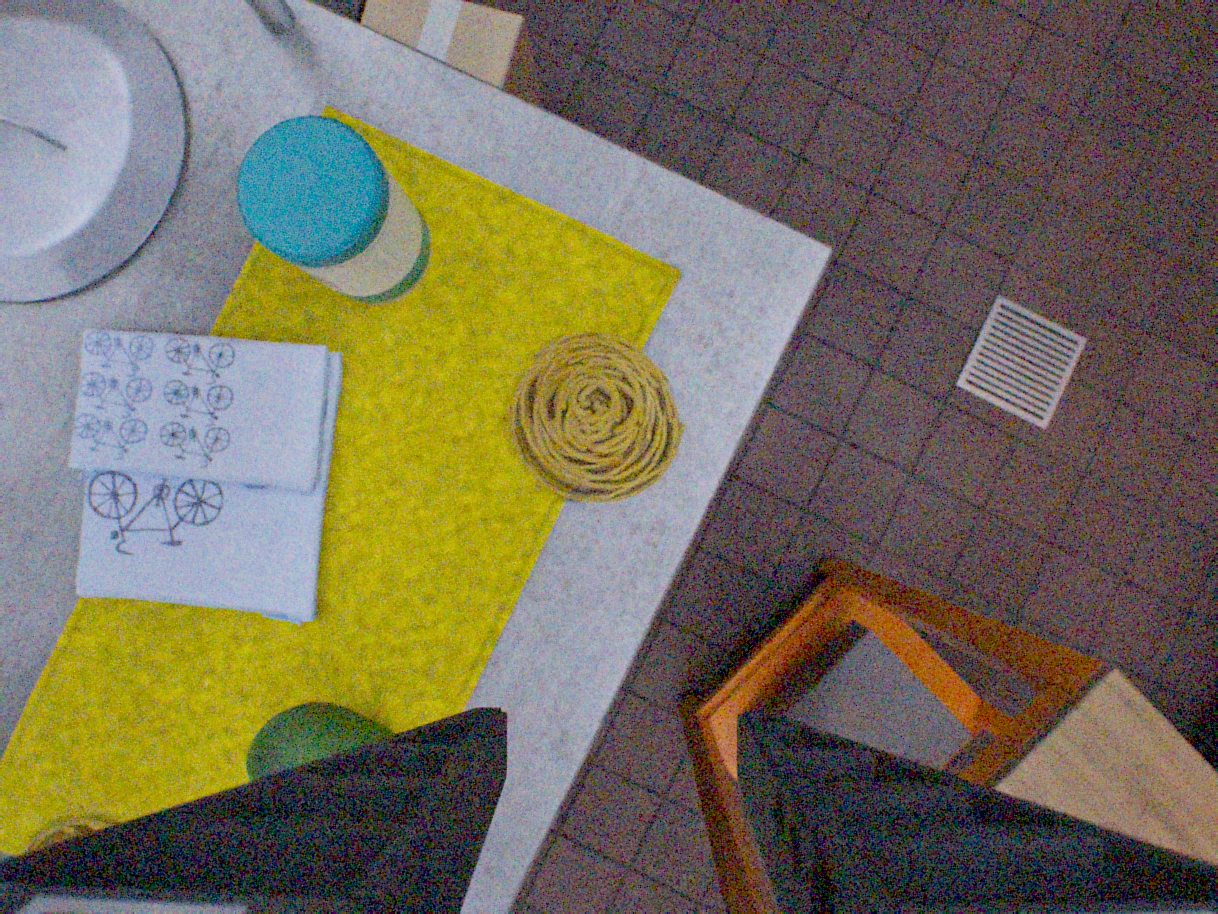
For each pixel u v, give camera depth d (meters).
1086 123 1.455
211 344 0.512
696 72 1.465
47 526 0.533
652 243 0.533
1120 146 1.453
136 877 0.073
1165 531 1.436
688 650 1.441
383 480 0.527
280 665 0.525
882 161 1.457
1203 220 1.448
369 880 0.063
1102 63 1.457
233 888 0.073
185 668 0.526
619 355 0.494
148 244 0.537
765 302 0.531
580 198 0.534
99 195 0.518
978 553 1.439
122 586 0.515
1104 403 1.443
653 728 1.438
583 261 0.529
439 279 0.530
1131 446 1.440
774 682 1.290
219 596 0.514
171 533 0.520
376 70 0.538
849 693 1.188
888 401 1.447
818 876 0.071
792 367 1.450
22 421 0.535
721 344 0.531
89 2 0.530
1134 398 1.442
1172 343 1.444
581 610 0.528
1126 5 1.459
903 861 0.073
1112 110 1.455
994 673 1.434
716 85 1.464
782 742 0.113
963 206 1.454
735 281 0.532
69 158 0.517
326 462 0.518
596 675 0.527
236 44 0.539
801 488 1.445
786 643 1.291
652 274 0.529
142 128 0.522
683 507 0.529
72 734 0.525
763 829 0.099
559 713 0.526
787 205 1.457
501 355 0.529
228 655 0.526
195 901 0.059
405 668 0.525
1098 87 1.456
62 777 0.518
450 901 0.082
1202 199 1.449
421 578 0.526
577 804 1.437
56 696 0.527
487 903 0.524
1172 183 1.450
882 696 1.187
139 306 0.536
